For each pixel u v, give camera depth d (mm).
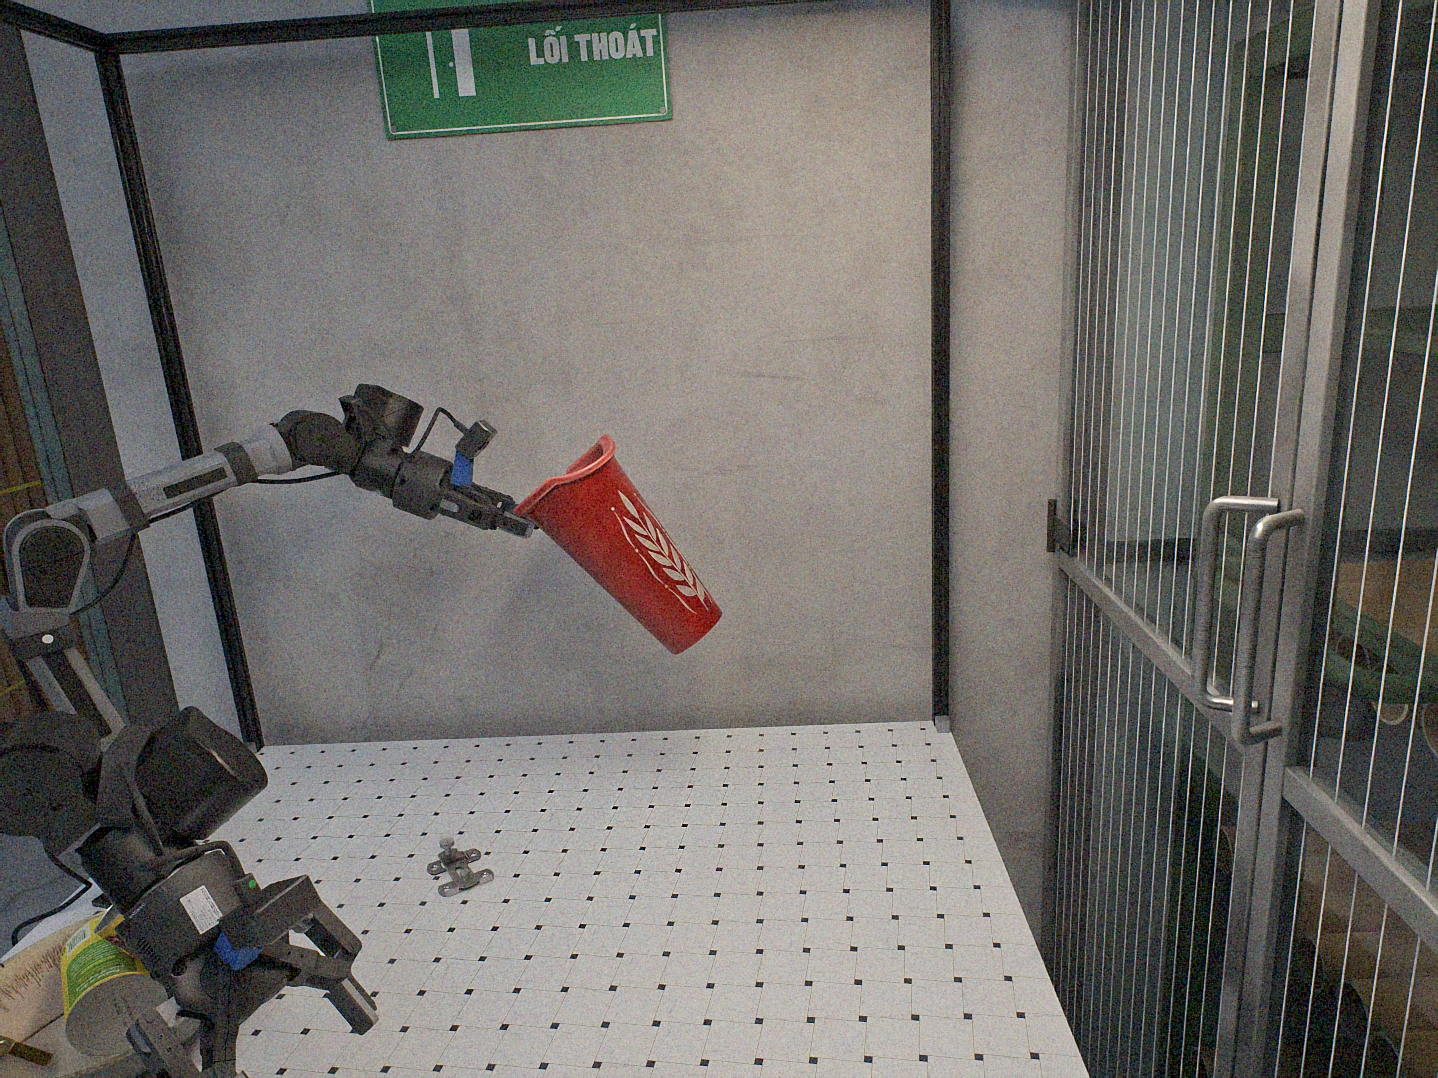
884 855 1069
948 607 1304
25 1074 822
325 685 1436
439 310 1279
